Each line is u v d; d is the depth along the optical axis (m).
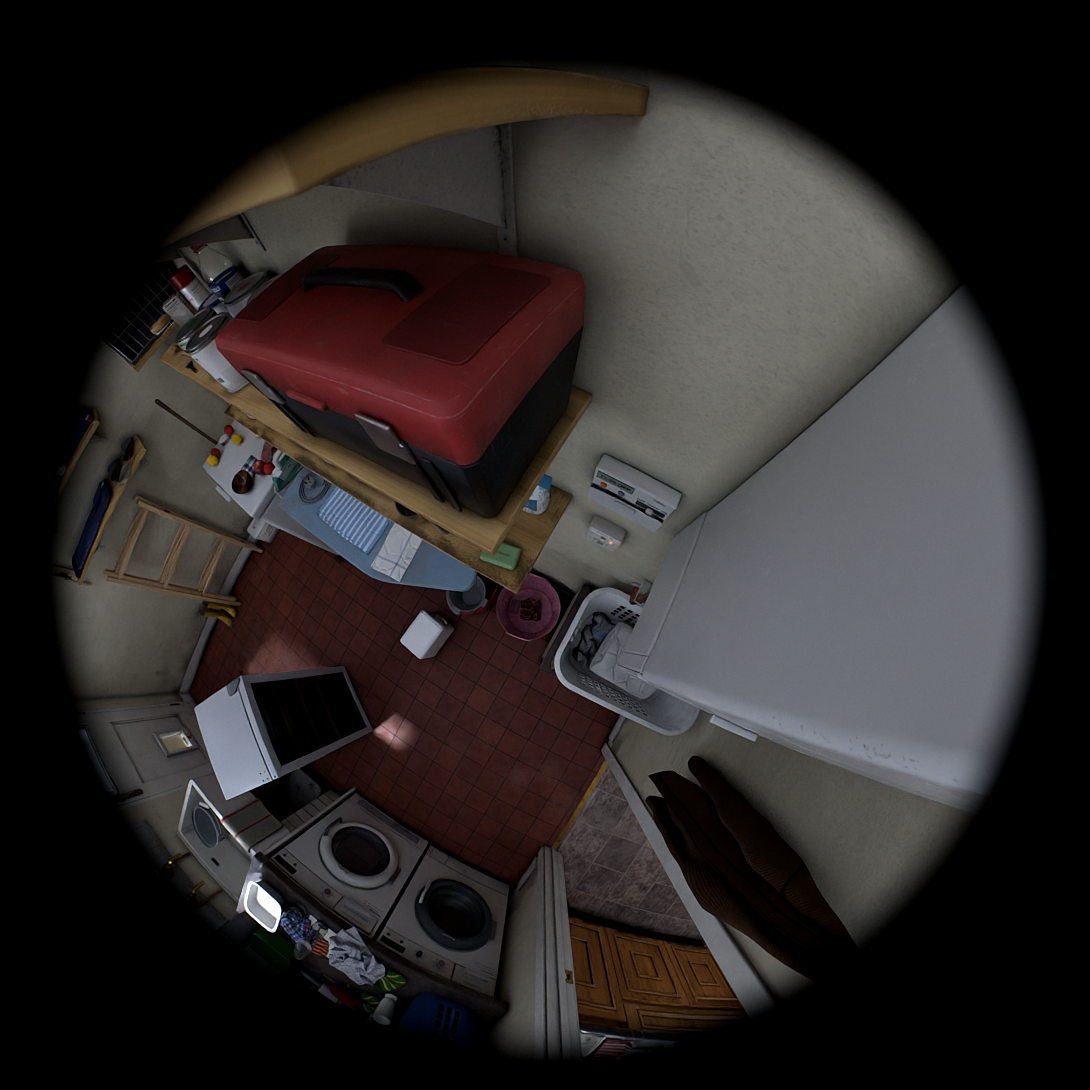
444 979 0.619
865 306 0.126
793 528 0.211
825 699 0.114
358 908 0.779
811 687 0.127
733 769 0.685
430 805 1.565
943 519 0.081
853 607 0.123
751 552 0.267
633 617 1.314
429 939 0.821
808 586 0.167
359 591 1.910
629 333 0.273
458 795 1.593
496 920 1.094
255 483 1.190
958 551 0.070
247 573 1.914
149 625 1.215
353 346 0.175
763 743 0.641
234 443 1.219
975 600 0.058
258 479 1.196
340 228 0.245
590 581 1.347
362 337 0.177
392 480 0.343
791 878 0.270
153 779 0.843
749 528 0.292
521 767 1.656
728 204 0.124
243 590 1.877
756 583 0.235
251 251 0.303
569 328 0.230
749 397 0.263
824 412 0.222
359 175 0.087
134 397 0.750
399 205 0.206
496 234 0.220
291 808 1.436
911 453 0.107
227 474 1.207
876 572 0.115
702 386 0.285
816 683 0.125
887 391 0.134
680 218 0.149
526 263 0.203
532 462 0.351
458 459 0.202
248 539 1.891
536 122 0.112
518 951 0.863
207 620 1.705
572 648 1.273
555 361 0.242
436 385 0.162
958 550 0.070
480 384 0.169
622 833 1.539
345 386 0.175
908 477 0.107
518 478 0.332
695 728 0.981
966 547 0.066
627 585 1.112
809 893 0.234
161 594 1.275
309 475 1.161
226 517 1.640
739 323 0.203
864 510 0.137
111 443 0.720
